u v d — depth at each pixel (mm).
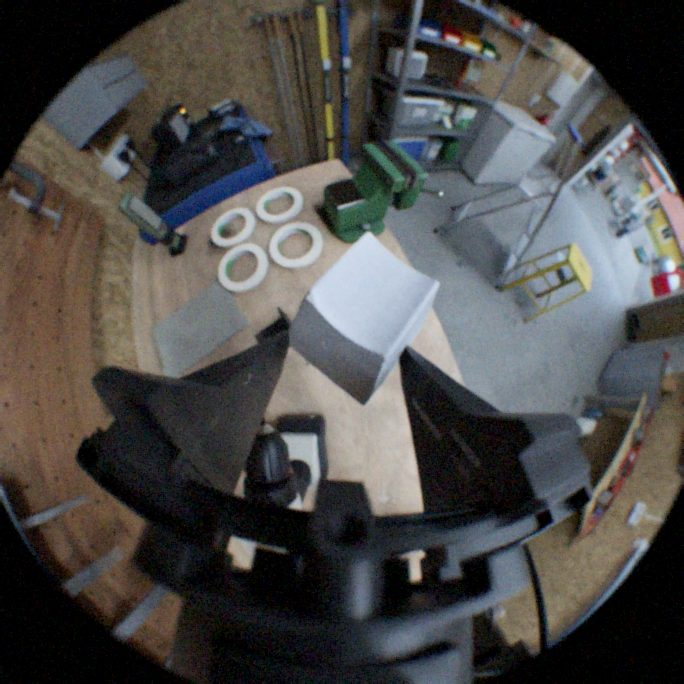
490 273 1364
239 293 416
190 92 431
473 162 1297
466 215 1433
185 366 394
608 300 1347
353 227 411
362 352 72
